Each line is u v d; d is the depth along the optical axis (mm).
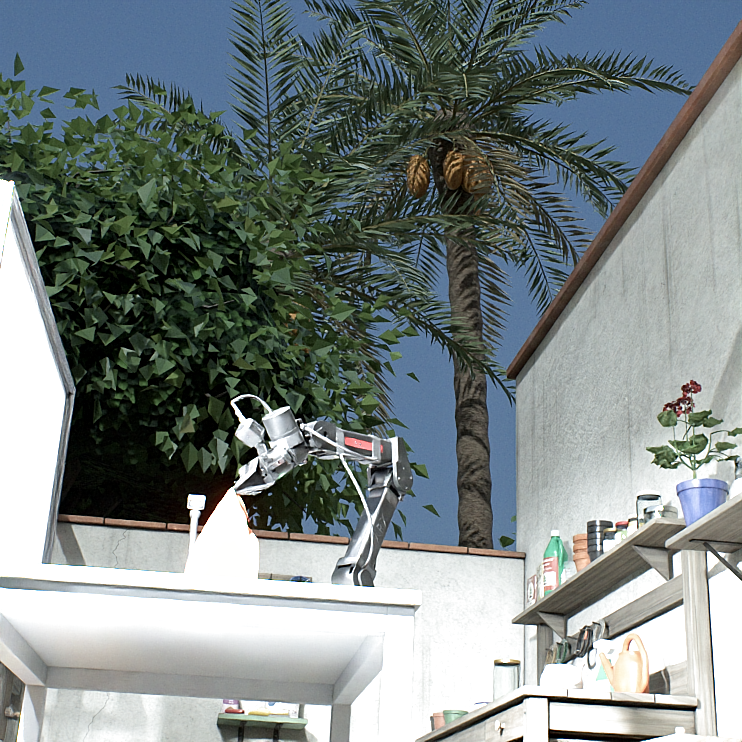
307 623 1990
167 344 8398
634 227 4835
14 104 10627
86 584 1974
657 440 4358
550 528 5620
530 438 6145
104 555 5739
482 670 5782
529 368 6296
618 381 4851
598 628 4724
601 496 4930
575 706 3610
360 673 2442
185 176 9366
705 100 4175
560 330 5776
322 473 11145
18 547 2677
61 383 3081
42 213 8796
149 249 8681
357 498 11413
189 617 1973
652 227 4622
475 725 4262
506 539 9510
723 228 3943
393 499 2643
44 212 8827
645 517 3984
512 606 5915
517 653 5836
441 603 5874
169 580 1981
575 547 4722
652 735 3610
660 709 3641
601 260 5227
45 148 9551
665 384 4328
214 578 1991
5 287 2316
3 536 2499
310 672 2778
